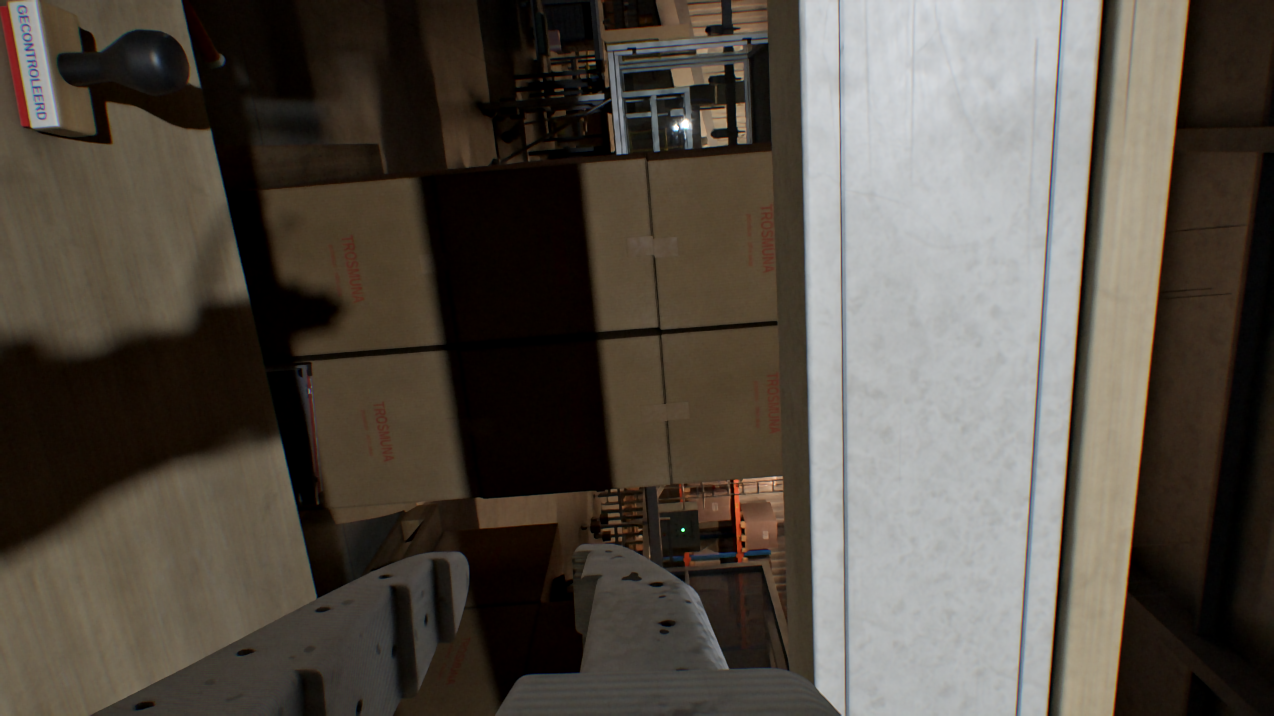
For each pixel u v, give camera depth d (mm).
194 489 432
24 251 328
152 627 389
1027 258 228
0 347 312
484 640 2608
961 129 217
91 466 356
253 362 505
